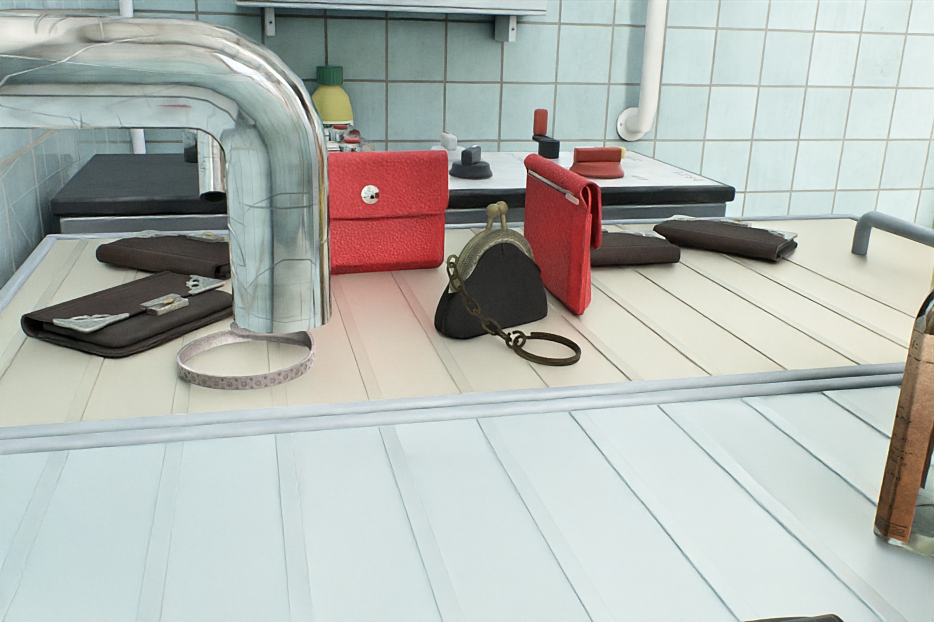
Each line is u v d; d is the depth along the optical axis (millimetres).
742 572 292
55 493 327
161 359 454
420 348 480
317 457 359
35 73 142
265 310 164
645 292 592
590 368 460
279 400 408
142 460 352
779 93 1665
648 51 1505
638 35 1565
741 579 289
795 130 1697
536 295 522
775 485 348
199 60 148
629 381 444
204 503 323
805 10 1626
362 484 339
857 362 476
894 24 1678
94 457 353
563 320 532
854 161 1750
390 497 331
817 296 595
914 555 305
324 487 336
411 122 1518
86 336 458
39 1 753
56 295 548
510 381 440
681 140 1648
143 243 619
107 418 387
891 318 554
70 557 289
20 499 322
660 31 1493
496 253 500
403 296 567
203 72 148
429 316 531
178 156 921
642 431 391
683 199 837
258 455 359
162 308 482
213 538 302
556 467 357
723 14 1591
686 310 557
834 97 1695
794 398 430
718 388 432
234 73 150
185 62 147
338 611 267
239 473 345
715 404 421
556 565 293
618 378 448
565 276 539
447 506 326
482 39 1503
